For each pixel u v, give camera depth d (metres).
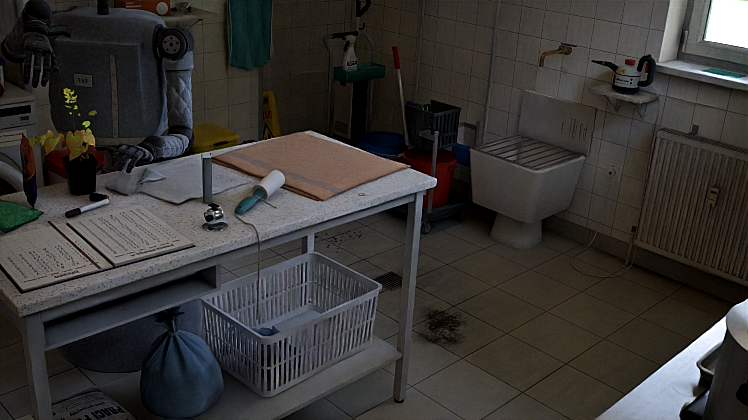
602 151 4.046
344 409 2.784
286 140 2.752
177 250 1.913
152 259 1.865
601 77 3.953
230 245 1.987
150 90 2.666
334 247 4.030
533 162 4.314
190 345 2.286
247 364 2.466
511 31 4.282
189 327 3.034
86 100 2.654
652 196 3.768
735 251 3.527
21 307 1.632
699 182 3.576
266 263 3.815
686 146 3.582
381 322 3.361
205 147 3.780
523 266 3.954
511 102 4.392
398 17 4.864
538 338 3.314
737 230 3.504
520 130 4.365
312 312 2.971
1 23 3.442
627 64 3.702
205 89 4.075
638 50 3.776
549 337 3.327
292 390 2.510
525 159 4.349
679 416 1.314
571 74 4.074
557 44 4.093
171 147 2.498
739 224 3.491
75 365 2.929
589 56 3.975
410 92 4.936
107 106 2.653
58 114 2.702
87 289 1.732
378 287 2.691
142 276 1.826
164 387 2.253
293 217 2.151
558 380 3.031
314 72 5.102
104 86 2.634
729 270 3.567
